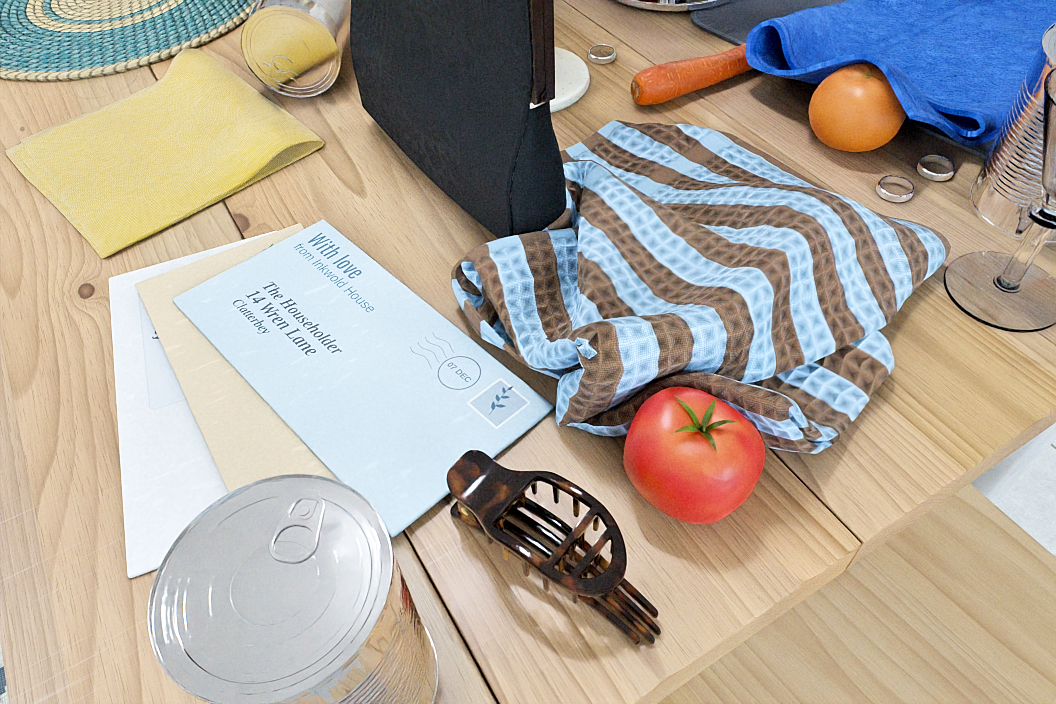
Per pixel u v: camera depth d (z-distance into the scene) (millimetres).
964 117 546
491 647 330
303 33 583
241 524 254
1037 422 393
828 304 404
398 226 513
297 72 607
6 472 399
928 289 455
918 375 414
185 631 231
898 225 444
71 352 452
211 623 233
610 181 467
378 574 240
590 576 349
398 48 486
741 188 465
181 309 455
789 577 345
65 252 511
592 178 475
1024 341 426
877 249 426
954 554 660
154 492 384
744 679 601
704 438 333
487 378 420
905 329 436
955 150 540
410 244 501
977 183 494
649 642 327
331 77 610
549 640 331
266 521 254
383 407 407
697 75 584
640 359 348
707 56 593
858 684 595
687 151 540
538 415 403
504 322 422
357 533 250
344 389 414
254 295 462
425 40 456
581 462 388
